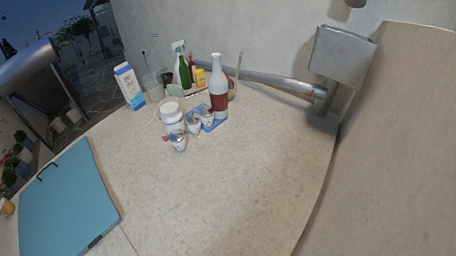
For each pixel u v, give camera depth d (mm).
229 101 774
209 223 379
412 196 82
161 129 656
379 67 314
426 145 85
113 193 439
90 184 420
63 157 507
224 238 347
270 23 655
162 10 1072
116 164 527
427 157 78
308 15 512
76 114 2322
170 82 897
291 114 680
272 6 588
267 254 307
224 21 814
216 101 601
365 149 268
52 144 1895
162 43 1375
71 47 6525
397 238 74
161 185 466
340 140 540
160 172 502
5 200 260
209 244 337
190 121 572
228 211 401
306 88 600
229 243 337
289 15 568
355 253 123
